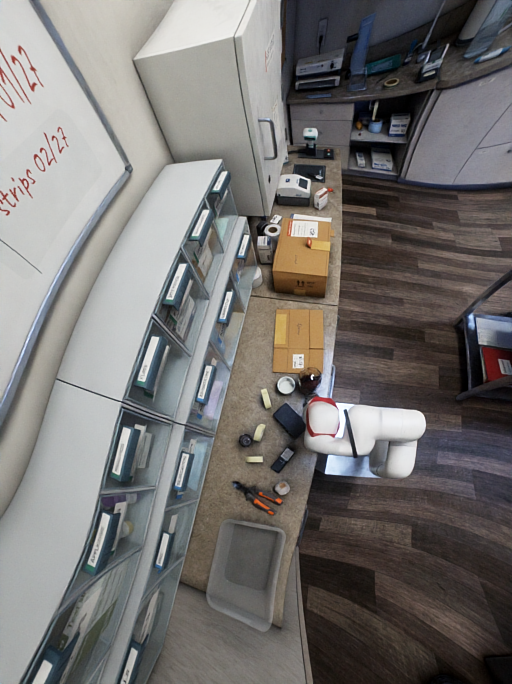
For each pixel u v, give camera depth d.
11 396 0.335
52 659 0.287
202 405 0.663
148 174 0.602
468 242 2.141
